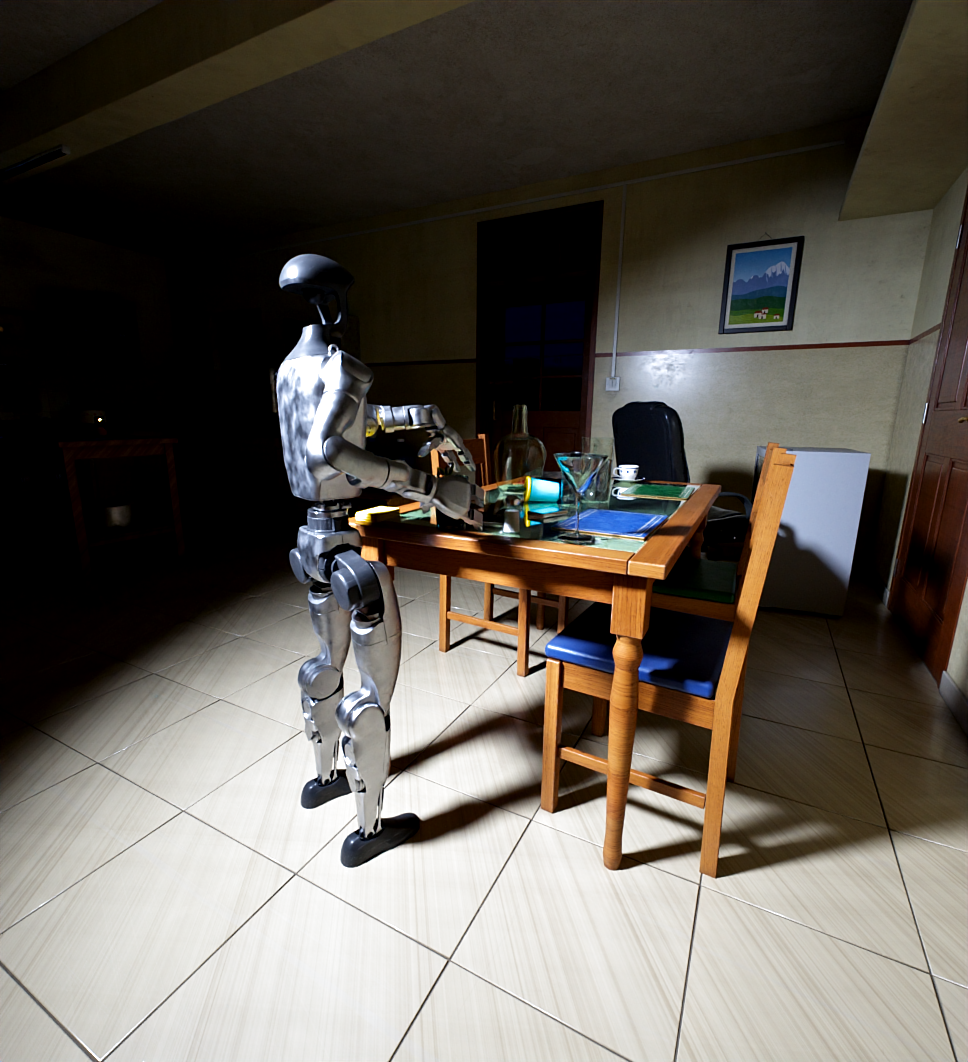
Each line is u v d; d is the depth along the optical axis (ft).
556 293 14.013
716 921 3.547
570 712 6.030
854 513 8.574
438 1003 3.034
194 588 10.115
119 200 14.498
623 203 12.250
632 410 8.238
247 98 9.721
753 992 3.111
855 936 3.457
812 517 8.807
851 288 10.641
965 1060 2.792
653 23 7.753
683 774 5.005
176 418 20.227
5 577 10.661
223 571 11.220
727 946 3.380
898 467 10.009
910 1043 2.866
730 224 11.391
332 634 4.302
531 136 10.928
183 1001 3.030
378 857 4.029
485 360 14.952
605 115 10.135
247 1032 2.882
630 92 9.408
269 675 6.802
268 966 3.227
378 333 16.143
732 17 7.619
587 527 4.122
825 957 3.318
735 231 11.373
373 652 3.676
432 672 6.928
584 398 14.197
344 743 3.922
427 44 8.248
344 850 3.947
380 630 3.654
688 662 3.931
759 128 10.527
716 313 11.833
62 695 6.267
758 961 3.289
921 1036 2.899
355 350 16.356
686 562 6.645
